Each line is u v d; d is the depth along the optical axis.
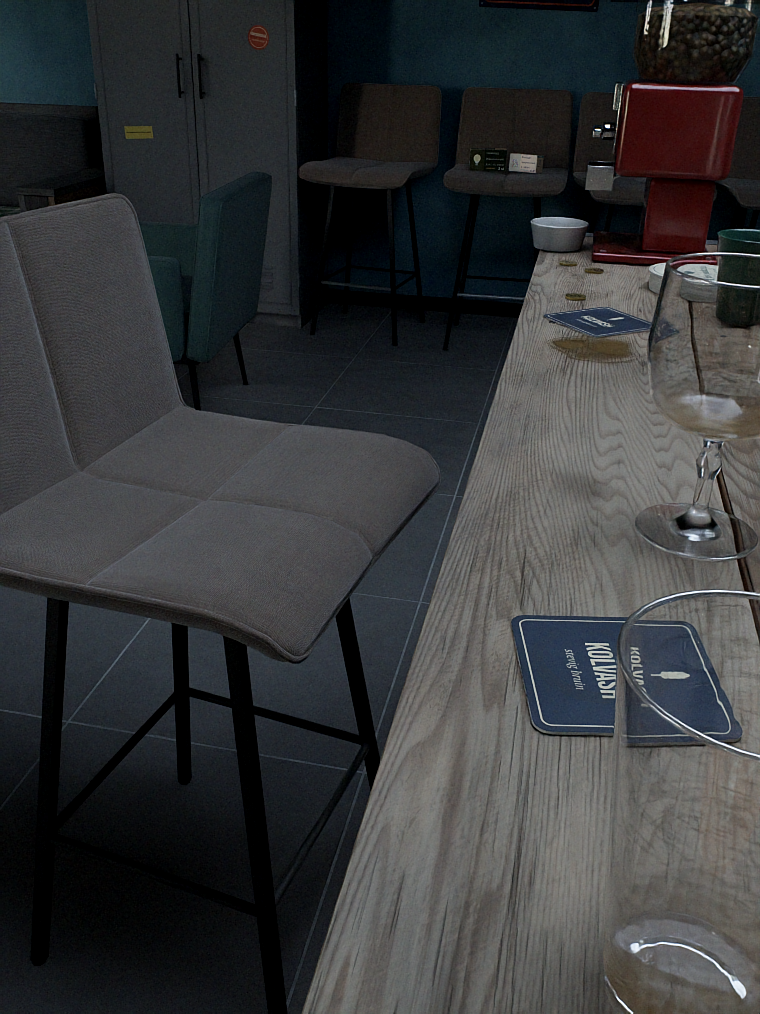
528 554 0.560
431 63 4.151
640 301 1.103
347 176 3.839
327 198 4.493
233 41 3.810
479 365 3.885
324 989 0.303
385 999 0.300
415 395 3.548
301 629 0.918
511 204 4.340
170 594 0.918
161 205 4.180
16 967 1.362
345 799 1.673
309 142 4.104
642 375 0.861
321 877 1.517
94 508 1.104
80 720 1.849
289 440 1.281
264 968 1.191
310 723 1.488
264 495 1.139
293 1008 1.313
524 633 0.481
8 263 1.082
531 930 0.324
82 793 1.342
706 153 1.205
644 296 1.125
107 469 1.219
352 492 1.144
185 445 1.273
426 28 4.094
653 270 1.147
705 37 1.150
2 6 4.446
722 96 1.173
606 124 1.277
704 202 1.244
